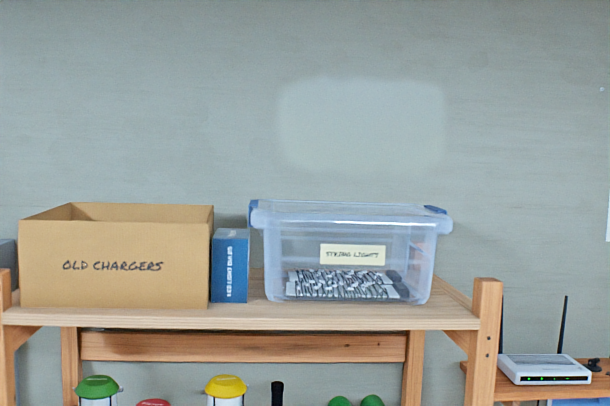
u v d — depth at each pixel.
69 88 1.252
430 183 1.349
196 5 1.259
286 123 1.304
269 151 1.307
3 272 0.861
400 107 1.324
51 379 1.313
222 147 1.296
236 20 1.270
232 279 0.962
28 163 1.260
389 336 1.341
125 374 1.328
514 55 1.337
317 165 1.320
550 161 1.371
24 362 1.303
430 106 1.330
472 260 1.378
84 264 0.889
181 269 0.909
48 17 1.232
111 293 0.898
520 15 1.328
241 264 0.961
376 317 0.913
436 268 1.371
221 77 1.280
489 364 0.938
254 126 1.298
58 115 1.255
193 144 1.290
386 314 0.932
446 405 1.410
